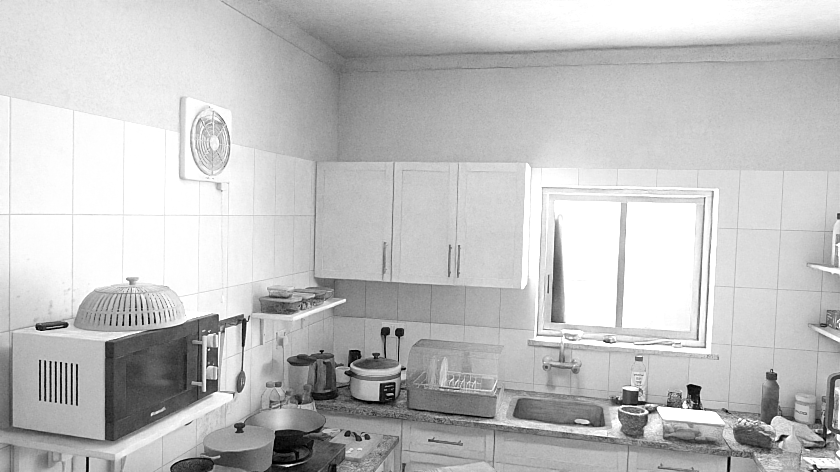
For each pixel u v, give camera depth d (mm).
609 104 3213
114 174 1880
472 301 3429
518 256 3054
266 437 2123
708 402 3139
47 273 1653
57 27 1652
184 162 2182
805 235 3003
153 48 2028
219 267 2456
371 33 3008
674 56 3100
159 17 2050
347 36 3072
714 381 3128
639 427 2709
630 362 3228
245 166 2618
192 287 2287
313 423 2570
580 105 3250
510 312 3378
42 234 1633
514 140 3342
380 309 3566
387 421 2965
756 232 3057
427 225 3174
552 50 3212
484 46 3183
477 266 3115
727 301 3101
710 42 2984
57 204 1677
